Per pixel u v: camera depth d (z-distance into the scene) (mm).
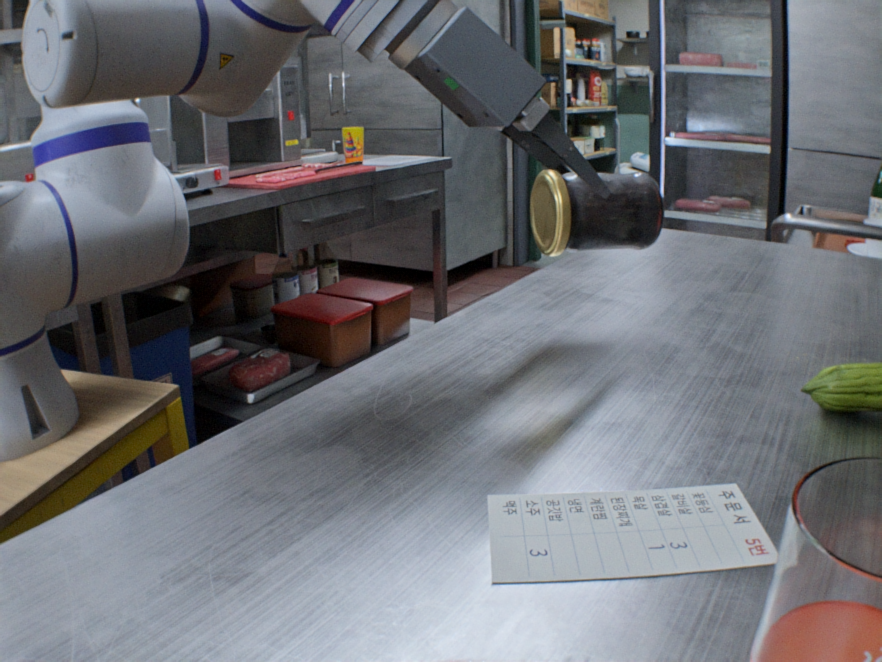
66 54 443
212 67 552
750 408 462
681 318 652
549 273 819
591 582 304
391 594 304
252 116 2240
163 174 865
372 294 2696
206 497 382
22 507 626
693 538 327
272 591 305
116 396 868
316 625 284
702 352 567
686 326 630
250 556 331
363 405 496
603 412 471
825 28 2598
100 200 783
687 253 903
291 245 2057
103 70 470
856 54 2553
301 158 2466
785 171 3137
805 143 2801
